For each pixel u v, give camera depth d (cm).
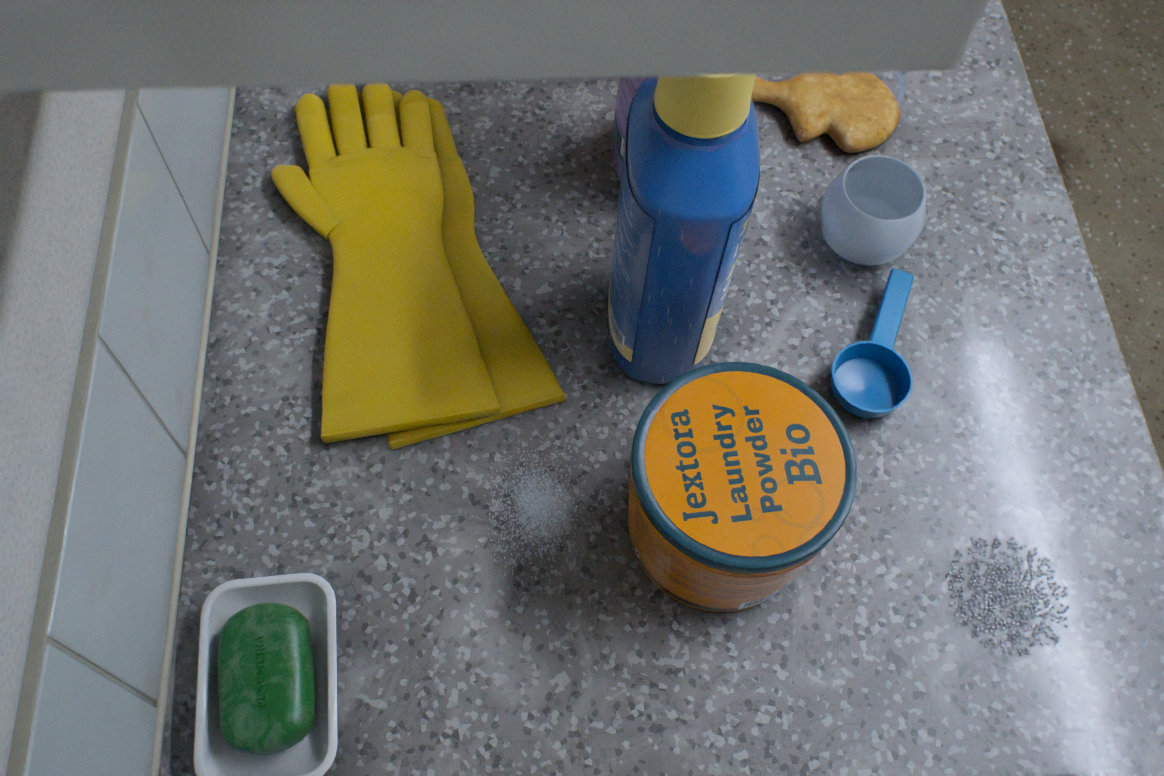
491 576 62.8
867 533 64.7
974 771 58.5
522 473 65.9
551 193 76.0
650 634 61.5
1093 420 68.8
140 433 57.3
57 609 46.2
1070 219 76.3
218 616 59.7
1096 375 70.4
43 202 48.1
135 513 56.1
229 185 75.4
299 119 77.0
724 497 54.3
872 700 60.1
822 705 59.9
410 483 65.4
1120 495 66.4
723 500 54.2
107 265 53.9
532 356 69.3
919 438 67.8
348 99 77.8
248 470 65.4
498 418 67.3
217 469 65.4
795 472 55.1
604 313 71.4
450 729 58.7
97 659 50.3
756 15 14.9
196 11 14.3
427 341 68.3
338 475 65.5
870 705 60.0
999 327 71.9
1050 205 76.8
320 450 66.2
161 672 59.2
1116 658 61.6
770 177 77.2
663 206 52.8
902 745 59.0
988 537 64.9
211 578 62.2
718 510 54.0
